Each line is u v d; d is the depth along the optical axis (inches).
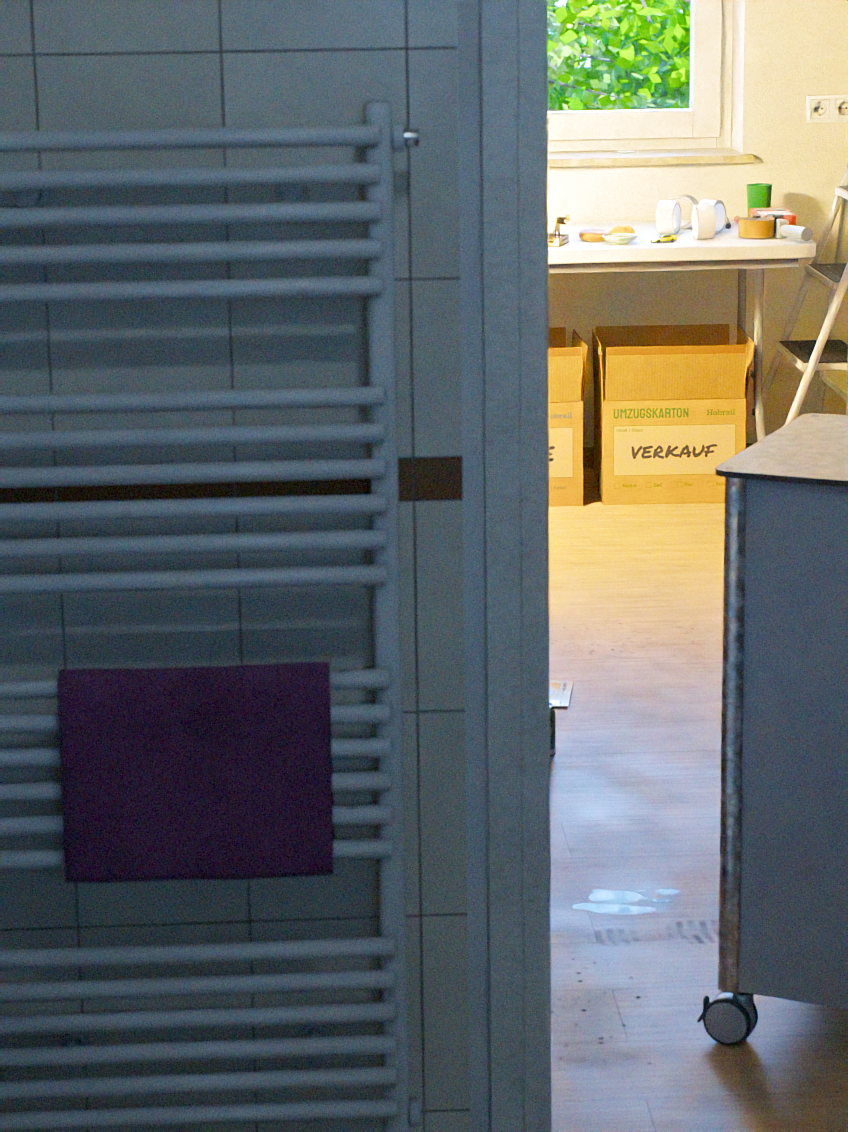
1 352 113.57
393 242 110.47
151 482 111.88
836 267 296.97
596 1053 152.32
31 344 113.55
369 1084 119.10
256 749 114.06
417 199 112.91
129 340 113.73
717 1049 152.63
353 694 118.19
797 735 146.61
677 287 305.47
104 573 112.90
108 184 108.61
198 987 117.48
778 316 306.95
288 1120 119.39
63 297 109.63
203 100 111.41
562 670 228.08
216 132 108.36
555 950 167.32
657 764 202.94
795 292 306.36
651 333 298.74
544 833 120.05
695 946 167.63
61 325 113.42
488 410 115.09
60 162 111.72
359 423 111.95
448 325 114.32
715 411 287.80
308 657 117.65
